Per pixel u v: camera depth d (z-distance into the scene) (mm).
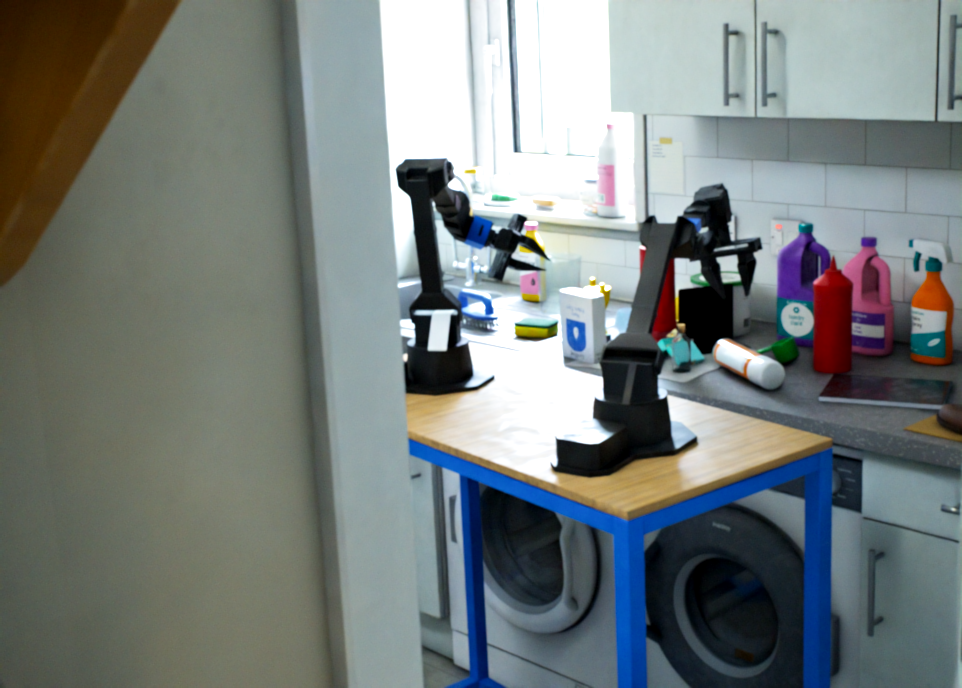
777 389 2678
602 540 3030
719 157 3262
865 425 2426
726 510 2723
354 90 643
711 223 2679
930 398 2534
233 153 614
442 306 2648
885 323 2864
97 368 580
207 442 624
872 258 2884
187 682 633
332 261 642
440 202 2731
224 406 628
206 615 636
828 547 2275
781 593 2635
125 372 589
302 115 625
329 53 626
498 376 2722
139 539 605
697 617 2935
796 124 3091
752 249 2663
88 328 574
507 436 2333
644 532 1990
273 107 626
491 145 4106
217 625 641
